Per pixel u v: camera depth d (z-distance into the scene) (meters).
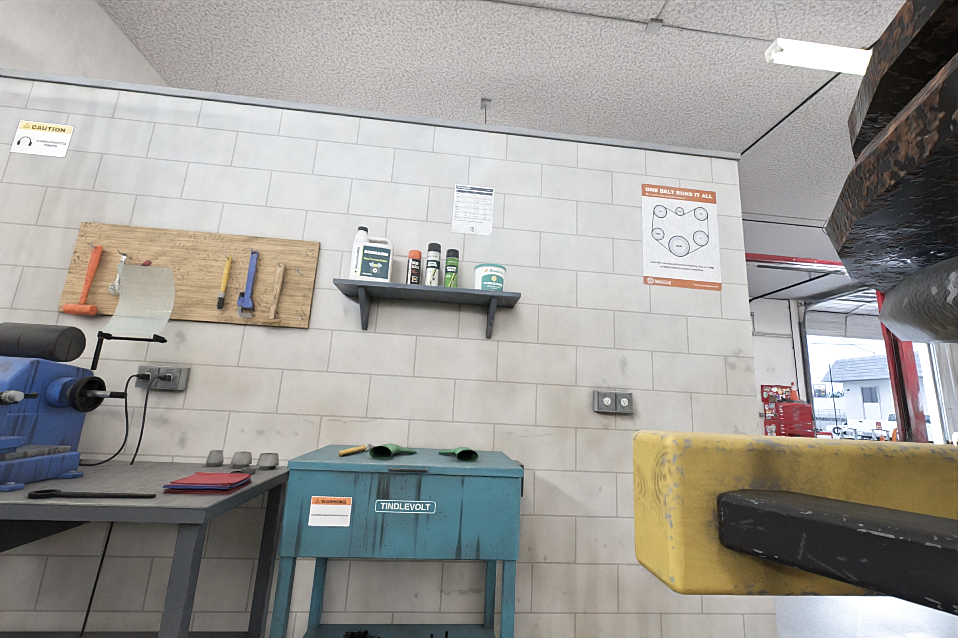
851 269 0.082
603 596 1.878
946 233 0.065
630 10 3.336
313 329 1.982
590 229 2.245
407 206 2.160
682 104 4.318
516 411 2.005
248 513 1.794
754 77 3.929
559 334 2.106
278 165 2.130
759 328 10.814
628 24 3.457
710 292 2.245
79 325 1.875
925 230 0.064
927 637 2.202
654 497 0.104
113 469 1.516
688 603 1.911
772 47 2.693
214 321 1.923
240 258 1.994
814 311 10.848
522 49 3.752
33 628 1.633
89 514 1.066
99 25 3.525
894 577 0.069
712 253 2.294
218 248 1.993
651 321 2.174
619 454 2.016
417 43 3.746
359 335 1.999
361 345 1.990
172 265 1.954
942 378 11.088
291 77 4.224
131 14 3.602
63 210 1.970
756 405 2.141
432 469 1.384
